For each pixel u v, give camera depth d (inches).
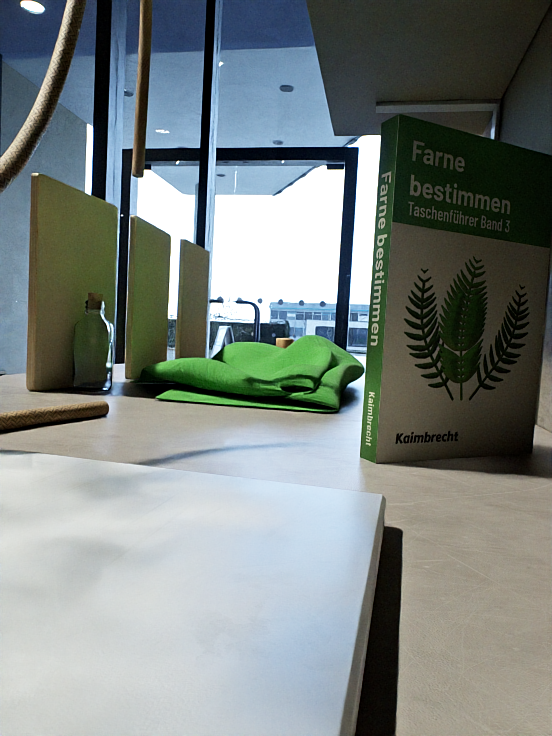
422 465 12.20
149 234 29.41
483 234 12.88
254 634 4.12
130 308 27.83
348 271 197.56
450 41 24.25
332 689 3.53
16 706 3.22
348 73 27.69
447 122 33.20
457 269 12.63
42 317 21.33
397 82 28.38
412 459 12.53
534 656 4.90
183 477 8.35
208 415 17.67
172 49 212.10
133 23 195.31
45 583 4.74
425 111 31.21
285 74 227.60
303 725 3.19
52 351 22.05
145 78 19.64
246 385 20.32
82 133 291.60
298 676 3.64
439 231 12.32
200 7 183.42
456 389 12.92
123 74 96.22
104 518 6.41
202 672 3.63
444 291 12.52
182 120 284.02
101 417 16.21
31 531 5.89
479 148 12.61
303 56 212.09
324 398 19.58
